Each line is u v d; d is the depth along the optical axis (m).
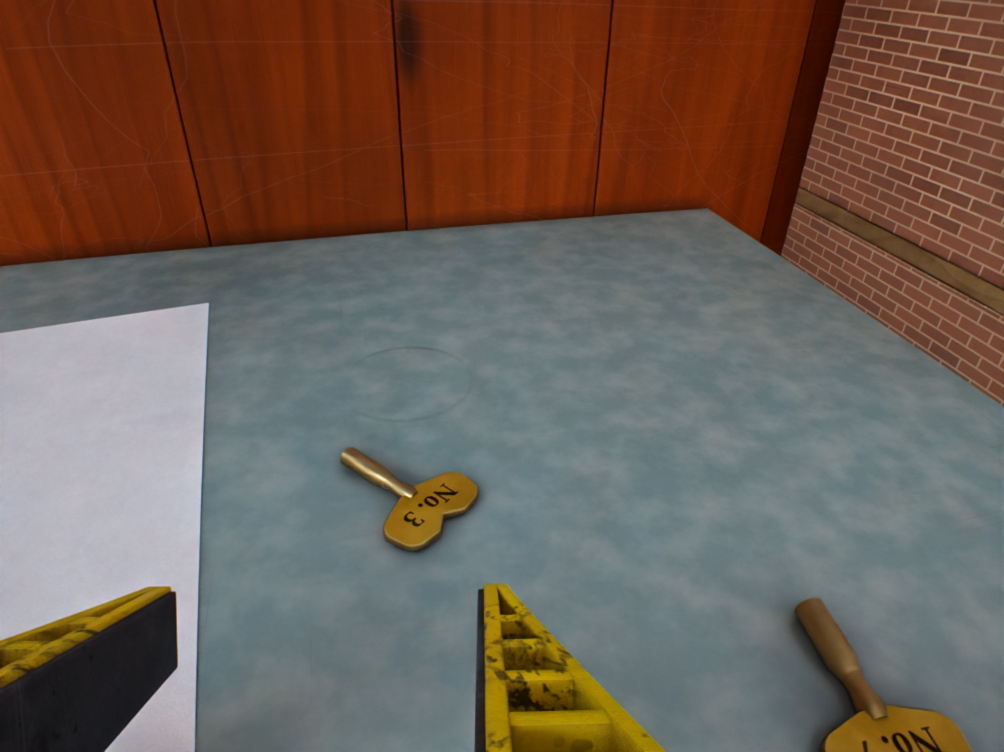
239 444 0.243
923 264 0.369
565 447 0.244
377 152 0.407
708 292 0.359
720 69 0.433
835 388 0.281
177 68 0.355
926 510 0.218
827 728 0.155
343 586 0.189
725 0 0.409
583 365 0.293
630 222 0.450
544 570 0.196
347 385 0.277
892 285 0.393
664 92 0.432
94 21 0.333
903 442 0.250
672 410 0.265
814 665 0.169
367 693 0.162
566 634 0.177
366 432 0.250
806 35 0.435
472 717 0.157
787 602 0.186
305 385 0.276
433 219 0.440
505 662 0.078
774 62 0.440
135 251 0.402
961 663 0.170
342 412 0.261
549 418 0.260
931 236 0.361
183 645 0.171
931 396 0.276
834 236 0.435
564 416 0.261
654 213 0.467
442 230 0.431
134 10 0.335
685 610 0.184
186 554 0.197
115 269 0.373
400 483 0.218
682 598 0.187
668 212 0.469
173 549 0.199
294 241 0.412
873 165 0.395
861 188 0.407
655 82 0.427
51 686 0.072
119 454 0.235
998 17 0.305
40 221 0.378
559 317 0.331
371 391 0.273
